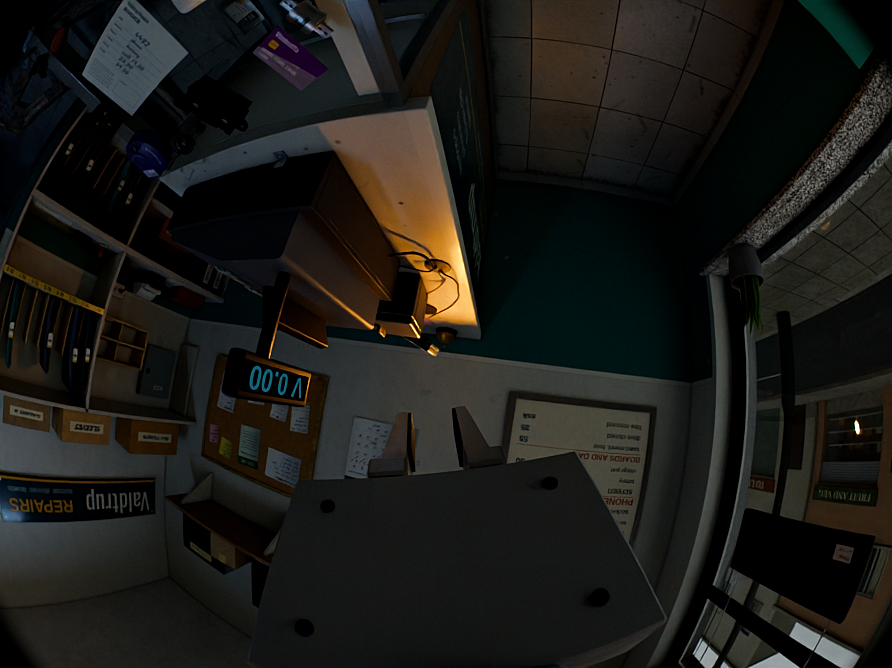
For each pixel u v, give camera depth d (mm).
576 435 1210
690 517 935
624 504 1105
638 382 1220
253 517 1336
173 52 169
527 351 1327
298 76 260
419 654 61
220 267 502
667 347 1227
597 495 109
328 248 477
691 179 1133
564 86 955
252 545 1099
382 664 58
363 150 395
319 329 637
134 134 277
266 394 393
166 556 1343
